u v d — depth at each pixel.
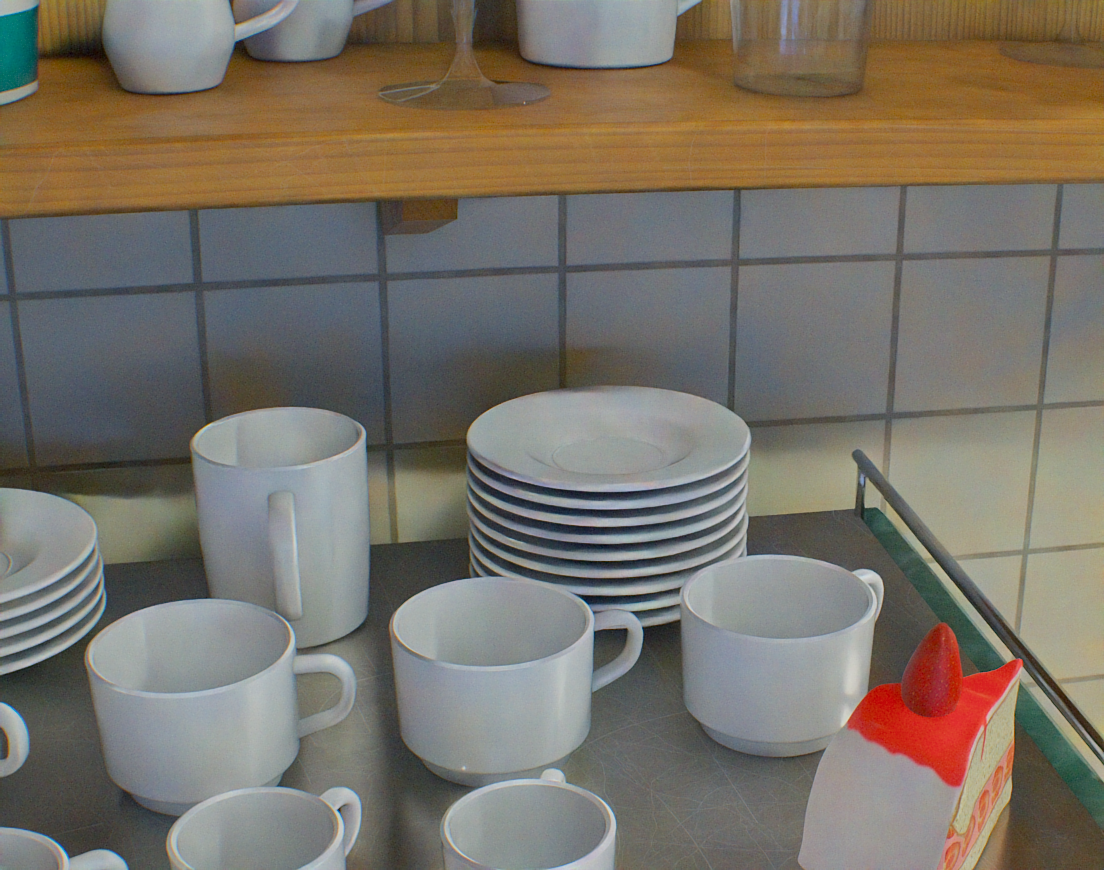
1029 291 1.069
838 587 0.798
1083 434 1.118
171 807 0.689
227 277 0.928
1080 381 1.103
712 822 0.713
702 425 0.890
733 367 1.033
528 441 0.870
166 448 0.953
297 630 0.824
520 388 1.000
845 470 1.079
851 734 0.679
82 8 0.847
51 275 0.900
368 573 0.855
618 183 0.721
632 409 0.911
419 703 0.710
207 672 0.747
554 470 0.827
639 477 0.819
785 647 0.730
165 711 0.662
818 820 0.675
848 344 1.048
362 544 0.837
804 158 0.740
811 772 0.752
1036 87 0.843
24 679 0.787
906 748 0.659
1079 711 0.736
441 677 0.698
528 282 0.978
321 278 0.943
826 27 0.962
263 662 0.740
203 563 0.831
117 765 0.682
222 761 0.678
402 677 0.714
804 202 1.006
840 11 0.961
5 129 0.674
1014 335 1.077
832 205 1.012
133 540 0.968
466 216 0.954
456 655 0.775
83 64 0.821
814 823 0.677
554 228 0.970
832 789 0.674
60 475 0.941
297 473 0.793
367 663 0.822
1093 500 1.139
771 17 0.951
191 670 0.744
